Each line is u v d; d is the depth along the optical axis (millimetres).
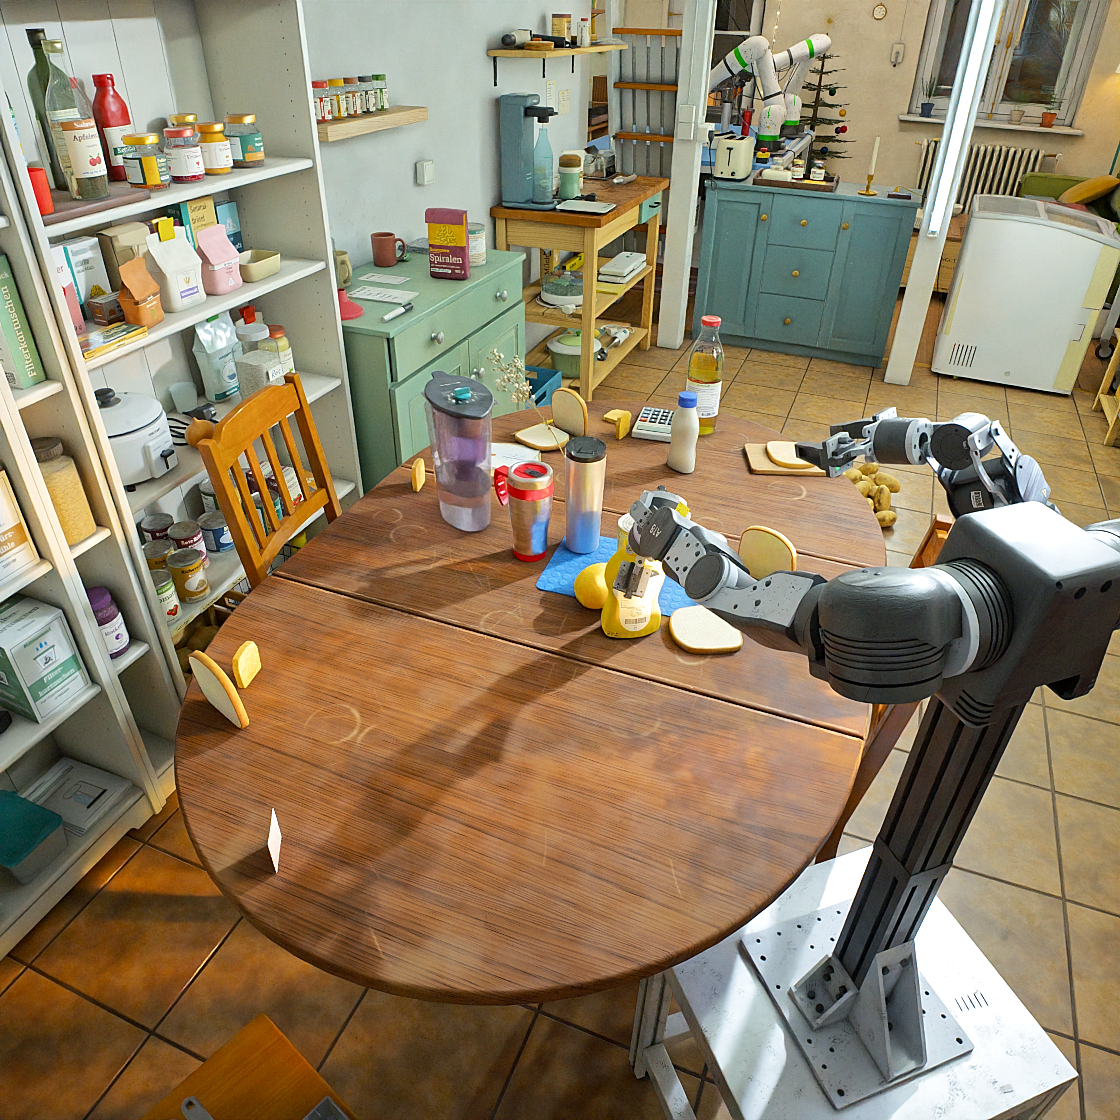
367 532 1614
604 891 975
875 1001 1042
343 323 2231
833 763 1143
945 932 1230
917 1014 1051
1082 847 1913
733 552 973
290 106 1898
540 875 992
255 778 1107
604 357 4103
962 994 1151
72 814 1825
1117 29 6037
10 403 1389
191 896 1782
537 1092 1470
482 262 2719
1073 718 2265
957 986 1161
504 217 3470
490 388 2851
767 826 1055
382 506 1696
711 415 1949
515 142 3316
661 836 1041
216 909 1758
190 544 2014
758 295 4425
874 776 1332
